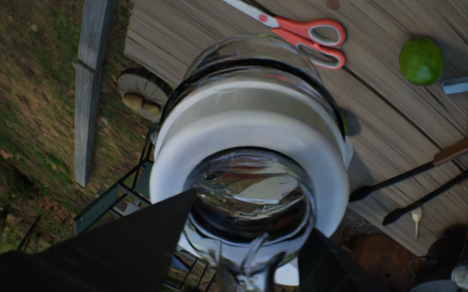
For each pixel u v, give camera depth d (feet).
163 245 0.226
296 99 0.396
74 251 0.180
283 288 13.417
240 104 0.362
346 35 1.480
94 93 8.010
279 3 1.510
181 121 0.388
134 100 5.175
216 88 0.399
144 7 1.872
